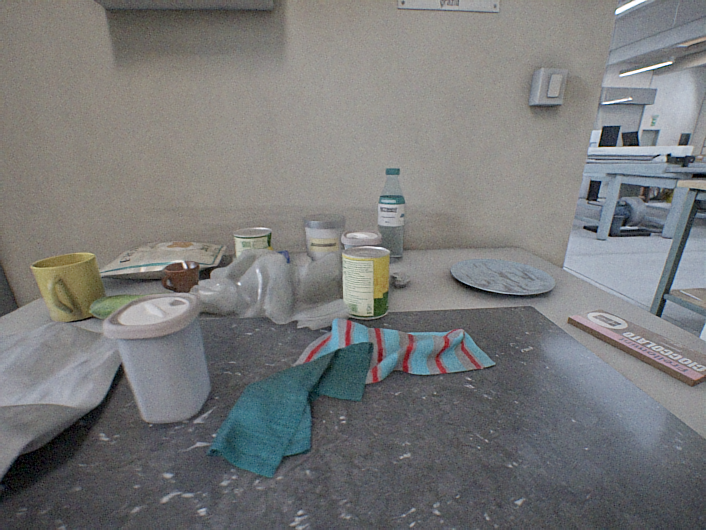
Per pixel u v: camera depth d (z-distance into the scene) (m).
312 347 0.425
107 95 0.719
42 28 0.666
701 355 0.389
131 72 0.708
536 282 0.628
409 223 0.876
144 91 0.722
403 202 0.734
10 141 0.733
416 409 0.323
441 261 0.781
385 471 0.259
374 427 0.302
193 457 0.271
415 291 0.611
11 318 0.513
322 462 0.267
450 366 0.387
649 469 0.256
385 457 0.271
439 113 0.788
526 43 0.750
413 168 0.828
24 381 0.354
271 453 0.271
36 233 0.807
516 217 0.894
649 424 0.300
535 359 0.400
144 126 0.746
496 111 0.797
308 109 0.763
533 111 0.803
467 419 0.310
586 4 0.732
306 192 0.827
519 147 0.831
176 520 0.223
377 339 0.428
